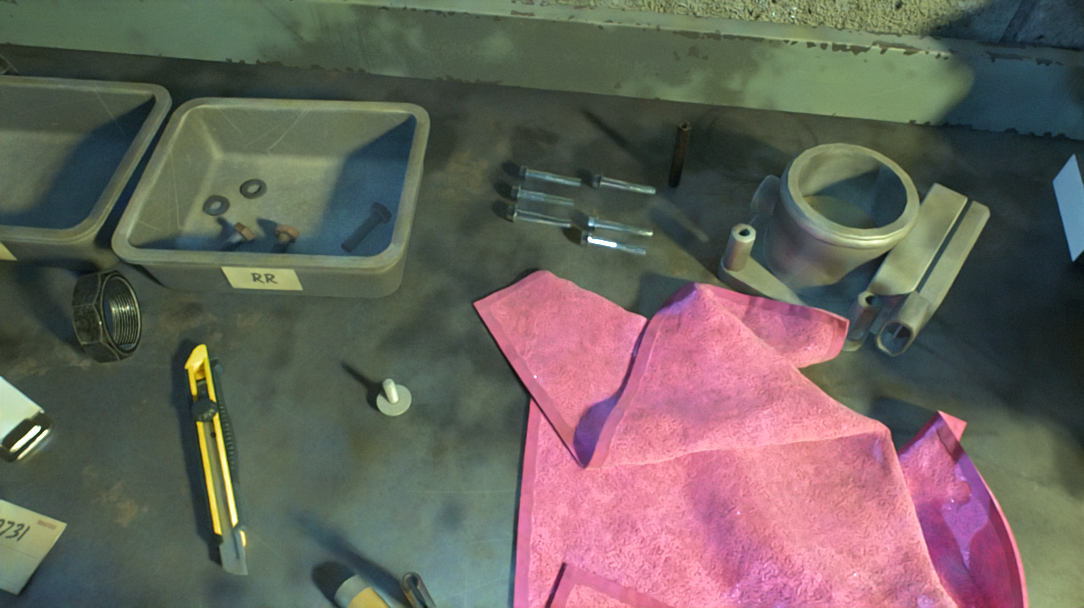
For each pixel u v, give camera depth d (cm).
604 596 33.8
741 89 52.1
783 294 42.6
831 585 32.3
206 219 46.6
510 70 53.3
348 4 50.5
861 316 39.3
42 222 46.4
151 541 35.5
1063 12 46.8
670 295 44.0
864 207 43.6
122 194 43.9
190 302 43.5
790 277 42.3
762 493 35.6
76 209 47.0
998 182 49.5
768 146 51.2
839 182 43.4
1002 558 32.5
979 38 49.1
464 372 41.0
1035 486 37.4
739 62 50.3
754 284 43.0
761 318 42.2
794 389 37.6
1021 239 46.7
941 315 43.3
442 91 54.2
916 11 48.1
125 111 48.6
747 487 35.8
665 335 40.5
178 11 52.7
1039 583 34.7
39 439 38.2
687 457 37.6
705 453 37.3
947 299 44.0
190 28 53.8
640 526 35.8
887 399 40.2
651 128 52.2
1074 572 35.0
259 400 39.9
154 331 42.3
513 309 42.9
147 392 40.1
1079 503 36.9
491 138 51.5
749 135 51.9
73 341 41.9
